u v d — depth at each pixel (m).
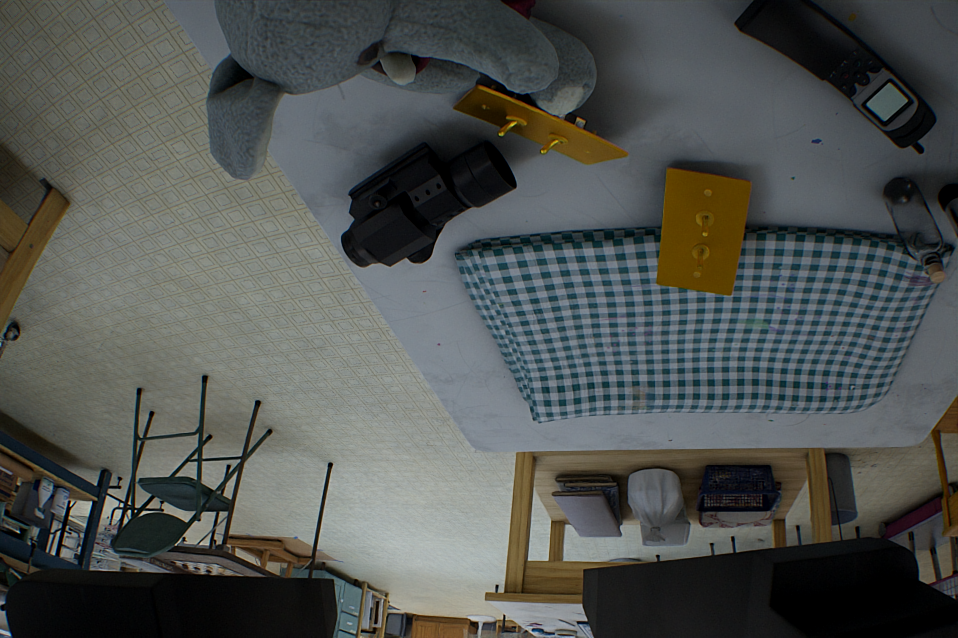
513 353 0.710
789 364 0.649
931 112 0.274
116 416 2.897
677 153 0.419
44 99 1.009
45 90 0.982
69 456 3.637
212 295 1.866
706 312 0.592
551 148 0.434
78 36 0.854
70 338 2.151
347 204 0.517
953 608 0.062
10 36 0.782
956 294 0.476
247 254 1.664
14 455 2.972
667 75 0.350
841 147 0.366
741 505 2.155
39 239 1.310
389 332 2.019
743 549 3.976
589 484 2.249
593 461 2.170
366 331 2.024
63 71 0.941
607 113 0.394
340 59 0.197
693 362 0.683
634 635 0.116
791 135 0.372
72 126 1.120
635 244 0.515
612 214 0.498
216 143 0.234
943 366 0.597
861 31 0.259
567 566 1.998
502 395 0.834
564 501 2.350
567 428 0.906
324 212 0.528
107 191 1.373
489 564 4.987
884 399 0.698
